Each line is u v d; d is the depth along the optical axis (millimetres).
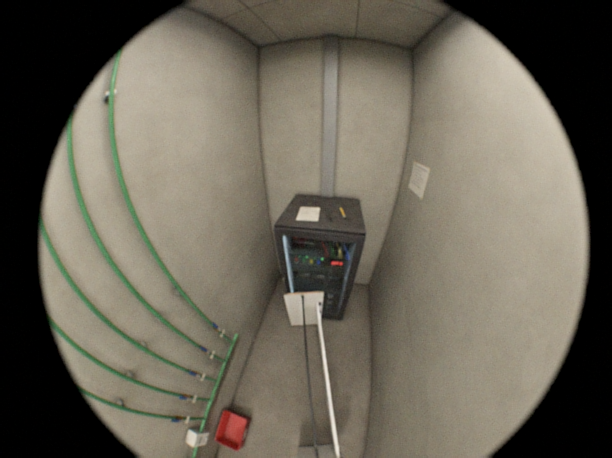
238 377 1109
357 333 1574
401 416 489
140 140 278
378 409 774
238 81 656
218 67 441
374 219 1517
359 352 1398
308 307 1425
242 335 1257
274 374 1212
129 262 339
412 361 662
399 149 1068
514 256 220
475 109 263
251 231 1346
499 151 230
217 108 613
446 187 600
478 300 352
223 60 434
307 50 643
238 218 1120
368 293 2005
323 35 509
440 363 440
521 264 189
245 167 1086
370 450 498
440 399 321
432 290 675
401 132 976
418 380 533
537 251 131
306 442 671
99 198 180
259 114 1051
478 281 371
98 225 193
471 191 423
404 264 1082
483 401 131
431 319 623
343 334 1574
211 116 599
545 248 101
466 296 421
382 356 1101
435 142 637
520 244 198
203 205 745
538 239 128
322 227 1002
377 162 1181
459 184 496
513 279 213
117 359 179
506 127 156
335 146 1165
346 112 972
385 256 1561
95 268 182
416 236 934
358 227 1009
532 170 114
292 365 1300
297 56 687
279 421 832
